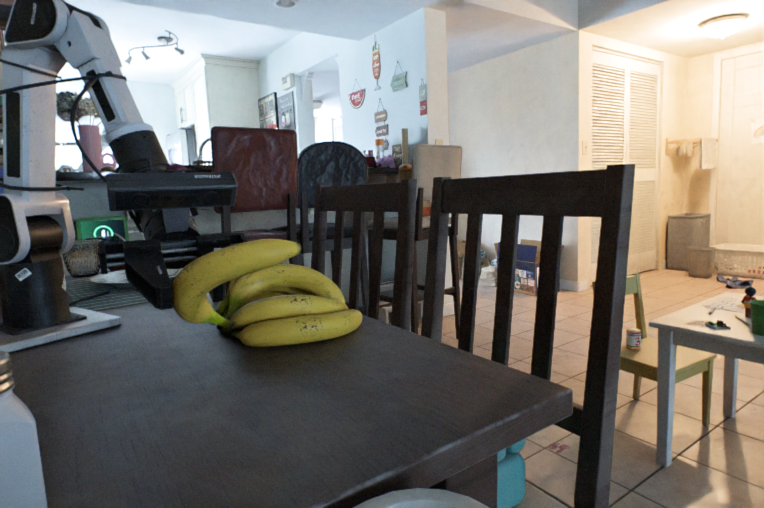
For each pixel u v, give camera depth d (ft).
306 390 1.429
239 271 1.421
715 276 14.429
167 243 1.696
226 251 1.416
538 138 13.755
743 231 15.171
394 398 1.348
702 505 4.439
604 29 12.424
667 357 4.883
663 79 15.057
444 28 10.692
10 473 0.857
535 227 14.166
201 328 2.158
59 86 18.864
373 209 3.934
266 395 1.406
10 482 0.857
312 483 0.971
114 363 1.743
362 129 12.802
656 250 15.770
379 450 1.083
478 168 15.784
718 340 4.429
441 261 3.292
